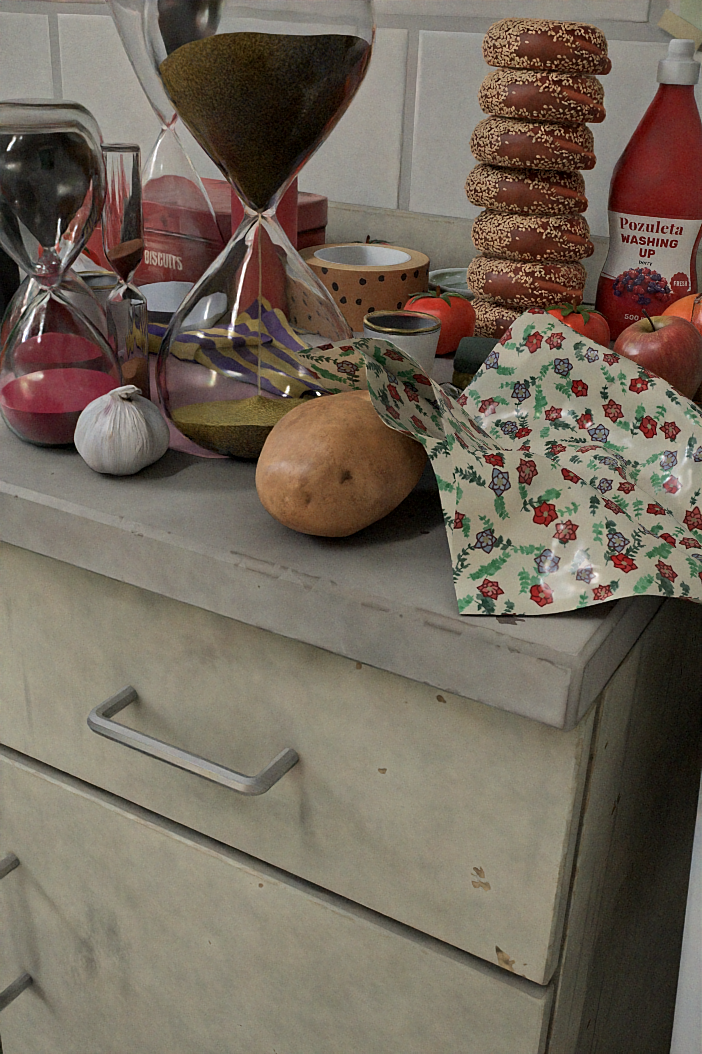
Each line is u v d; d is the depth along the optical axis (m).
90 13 1.221
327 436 0.535
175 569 0.562
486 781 0.541
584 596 0.490
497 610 0.494
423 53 1.047
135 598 0.622
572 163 0.823
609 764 0.563
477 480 0.496
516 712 0.487
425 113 1.067
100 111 1.258
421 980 0.612
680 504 0.583
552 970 0.572
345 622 0.518
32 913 0.788
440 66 1.044
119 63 1.223
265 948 0.671
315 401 0.560
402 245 1.089
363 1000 0.642
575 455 0.600
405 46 1.055
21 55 1.288
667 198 0.847
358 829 0.596
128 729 0.611
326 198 1.020
